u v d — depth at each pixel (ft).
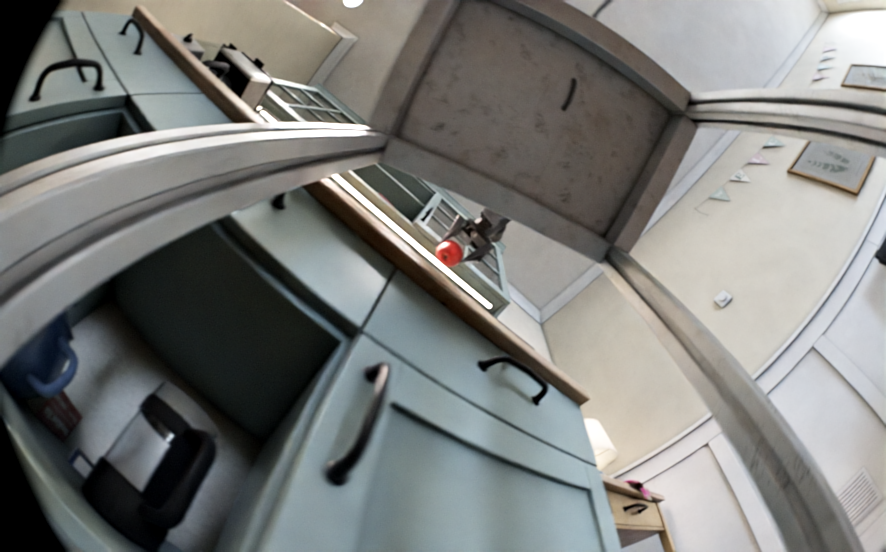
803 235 2.958
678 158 1.147
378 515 0.549
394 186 4.186
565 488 1.144
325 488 0.493
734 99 0.736
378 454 0.699
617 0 4.573
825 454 1.236
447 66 1.107
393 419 0.835
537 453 1.176
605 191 1.357
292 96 3.210
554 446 1.322
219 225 0.795
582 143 1.257
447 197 5.384
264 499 0.407
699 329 0.704
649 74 0.982
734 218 4.625
